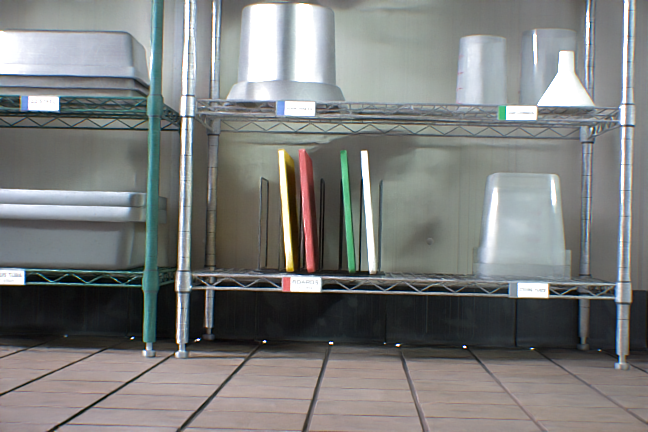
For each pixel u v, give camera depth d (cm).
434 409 185.7
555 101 255.8
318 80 261.6
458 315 297.7
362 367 243.3
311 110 252.6
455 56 299.9
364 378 224.5
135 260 269.1
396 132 300.1
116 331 299.8
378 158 300.1
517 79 299.3
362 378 224.4
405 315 298.2
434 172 299.7
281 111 252.8
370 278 252.1
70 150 302.6
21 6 303.5
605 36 298.8
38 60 263.6
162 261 301.5
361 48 300.7
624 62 250.5
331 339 297.7
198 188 301.4
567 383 224.3
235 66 301.6
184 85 253.1
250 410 180.1
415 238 299.6
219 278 300.9
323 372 236.3
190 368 234.3
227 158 301.3
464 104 252.0
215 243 297.2
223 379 217.6
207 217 296.9
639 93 298.3
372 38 300.6
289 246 256.0
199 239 301.3
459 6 300.1
